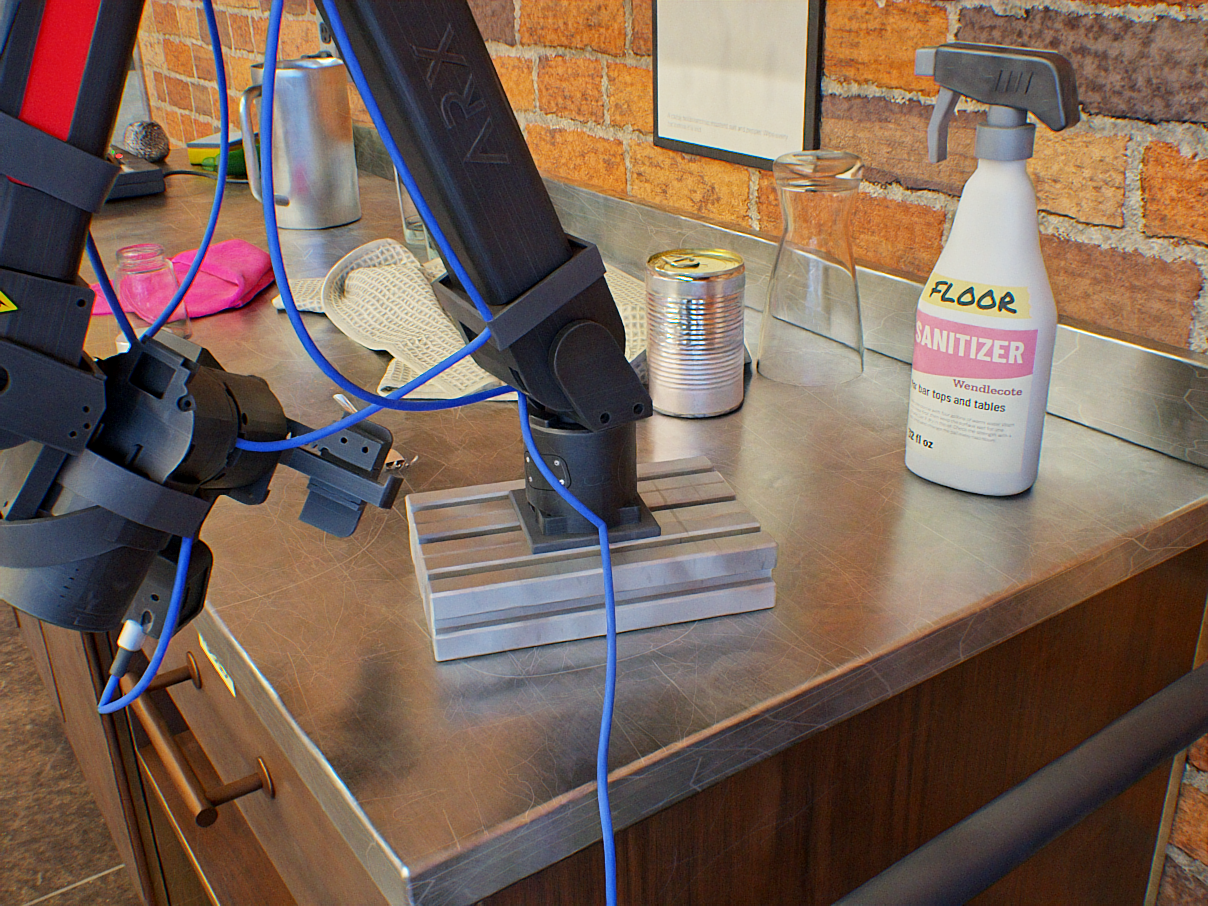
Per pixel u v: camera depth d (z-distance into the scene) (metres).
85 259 1.383
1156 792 0.877
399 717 0.571
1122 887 0.898
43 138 0.431
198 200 1.665
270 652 0.625
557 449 0.620
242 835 1.242
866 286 1.010
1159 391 0.809
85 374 0.459
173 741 0.745
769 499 0.773
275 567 0.708
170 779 1.326
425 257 1.351
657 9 1.167
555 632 0.622
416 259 1.221
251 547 0.732
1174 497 0.760
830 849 0.658
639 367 0.940
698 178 1.195
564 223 1.383
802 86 1.031
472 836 0.496
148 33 2.676
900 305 0.984
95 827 1.863
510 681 0.596
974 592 0.661
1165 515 0.739
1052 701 0.745
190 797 0.698
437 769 0.536
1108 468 0.801
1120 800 0.847
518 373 0.590
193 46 2.432
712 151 1.153
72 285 0.452
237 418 0.538
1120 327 0.846
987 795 0.737
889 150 0.981
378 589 0.682
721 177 1.165
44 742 2.061
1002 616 0.666
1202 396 0.784
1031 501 0.760
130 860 1.529
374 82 0.514
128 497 0.487
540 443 0.624
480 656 0.617
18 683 2.225
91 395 0.463
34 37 0.422
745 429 0.878
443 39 0.503
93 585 0.495
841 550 0.709
